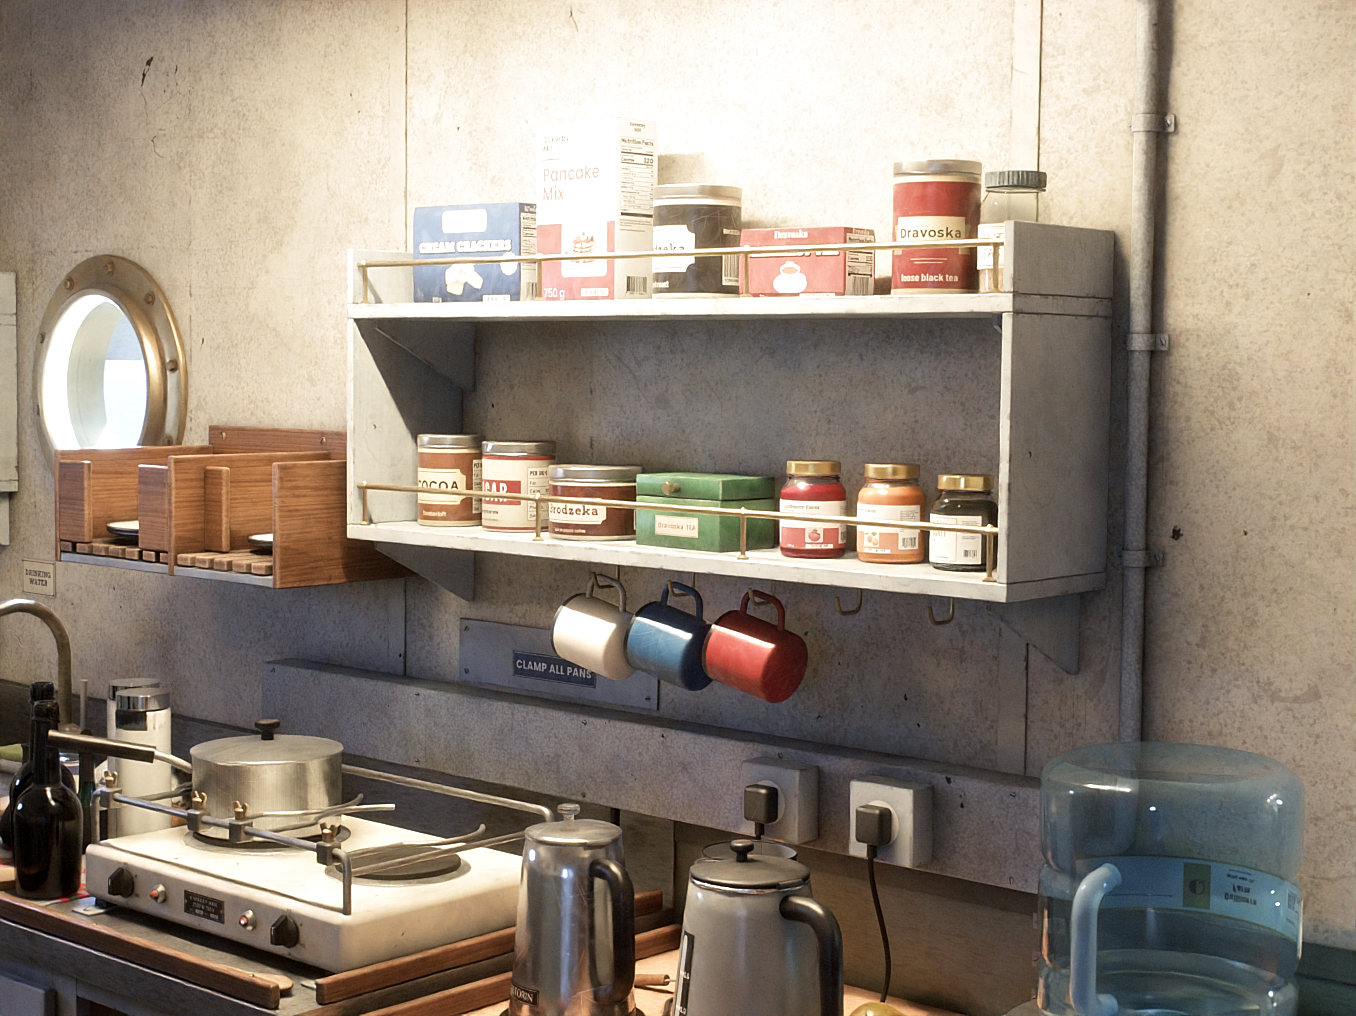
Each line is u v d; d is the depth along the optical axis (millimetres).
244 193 3092
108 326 3466
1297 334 2013
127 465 3039
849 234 2231
